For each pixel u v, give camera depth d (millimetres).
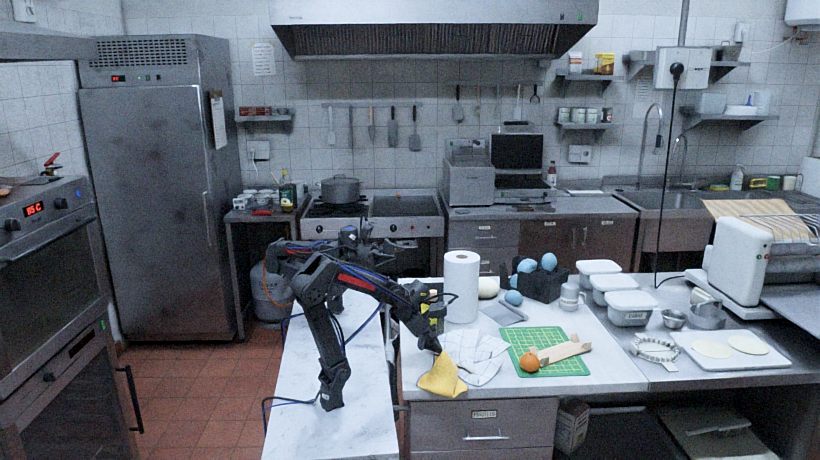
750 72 3541
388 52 3368
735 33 3449
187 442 2465
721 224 1884
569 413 1678
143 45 2759
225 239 3241
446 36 3302
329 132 3541
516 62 3479
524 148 3508
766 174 3773
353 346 1683
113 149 2879
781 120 3652
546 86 3533
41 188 1637
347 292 2088
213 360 3177
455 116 3536
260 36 3376
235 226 3457
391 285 1373
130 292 3147
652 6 3391
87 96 2786
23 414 1505
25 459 1502
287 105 3518
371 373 1533
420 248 3863
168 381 2957
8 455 1445
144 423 2595
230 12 3324
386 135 3601
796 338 1663
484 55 3382
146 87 2784
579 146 3624
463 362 1495
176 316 3205
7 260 1367
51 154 2586
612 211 3175
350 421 1322
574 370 1511
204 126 2890
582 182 3727
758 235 1698
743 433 1781
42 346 1569
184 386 2911
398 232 3207
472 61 3468
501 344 1654
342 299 1910
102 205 2975
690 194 3587
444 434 1510
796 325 1748
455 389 1433
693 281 2072
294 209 3271
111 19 3170
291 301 3555
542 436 1524
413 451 1529
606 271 2016
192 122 2849
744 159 3733
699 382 1462
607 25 3422
